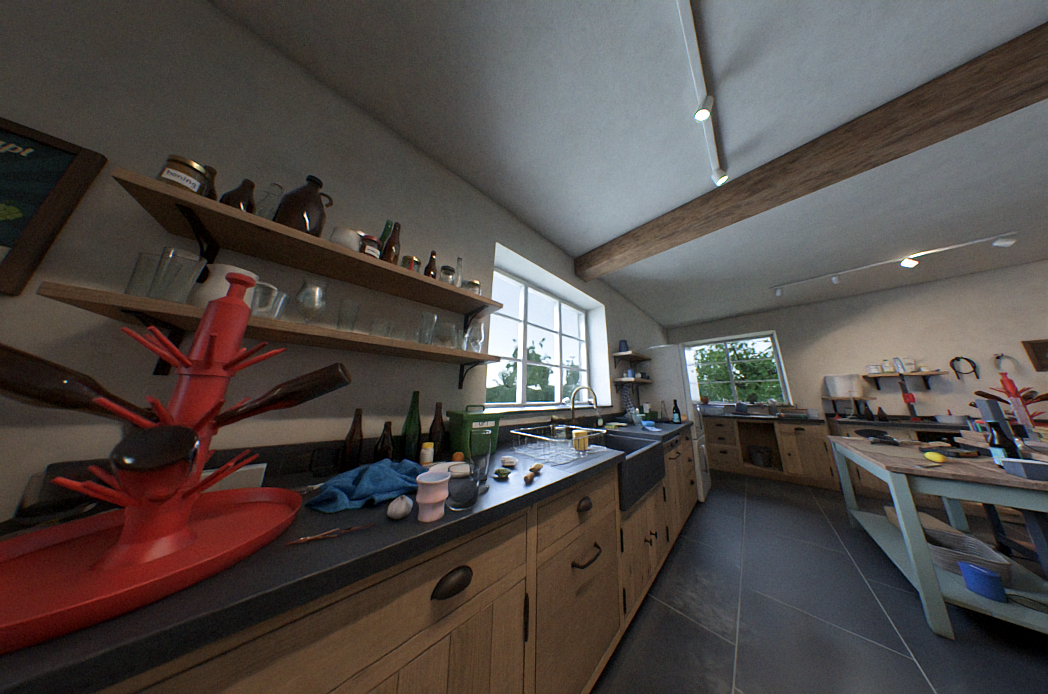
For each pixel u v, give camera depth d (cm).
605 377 246.6
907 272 230.7
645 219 174.4
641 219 174.6
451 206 134.1
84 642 20.7
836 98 95.2
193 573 28.0
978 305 222.0
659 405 268.8
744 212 140.1
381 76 93.2
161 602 25.5
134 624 22.8
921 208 149.8
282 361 73.8
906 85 89.0
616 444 177.3
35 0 50.0
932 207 148.4
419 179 121.6
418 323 109.7
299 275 80.4
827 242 190.0
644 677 82.6
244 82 76.2
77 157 50.8
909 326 252.7
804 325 320.0
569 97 100.7
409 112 106.7
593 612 79.8
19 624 19.5
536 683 58.2
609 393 239.7
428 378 108.9
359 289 93.8
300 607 32.1
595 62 88.7
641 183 143.7
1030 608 87.1
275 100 81.9
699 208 149.5
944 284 239.2
